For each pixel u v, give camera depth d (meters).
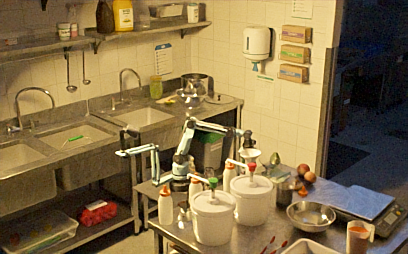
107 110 4.125
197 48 4.703
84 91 3.998
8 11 3.380
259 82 4.262
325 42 3.699
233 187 2.403
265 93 4.247
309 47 3.817
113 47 4.095
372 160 5.327
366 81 6.837
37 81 3.673
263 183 2.458
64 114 3.891
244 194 2.349
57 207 3.959
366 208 2.435
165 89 4.623
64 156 3.222
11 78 3.519
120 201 4.455
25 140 3.492
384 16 6.418
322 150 3.995
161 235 2.413
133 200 3.790
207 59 4.647
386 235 2.305
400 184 4.791
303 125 4.056
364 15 6.608
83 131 3.909
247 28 3.938
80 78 3.939
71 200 4.069
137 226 3.893
